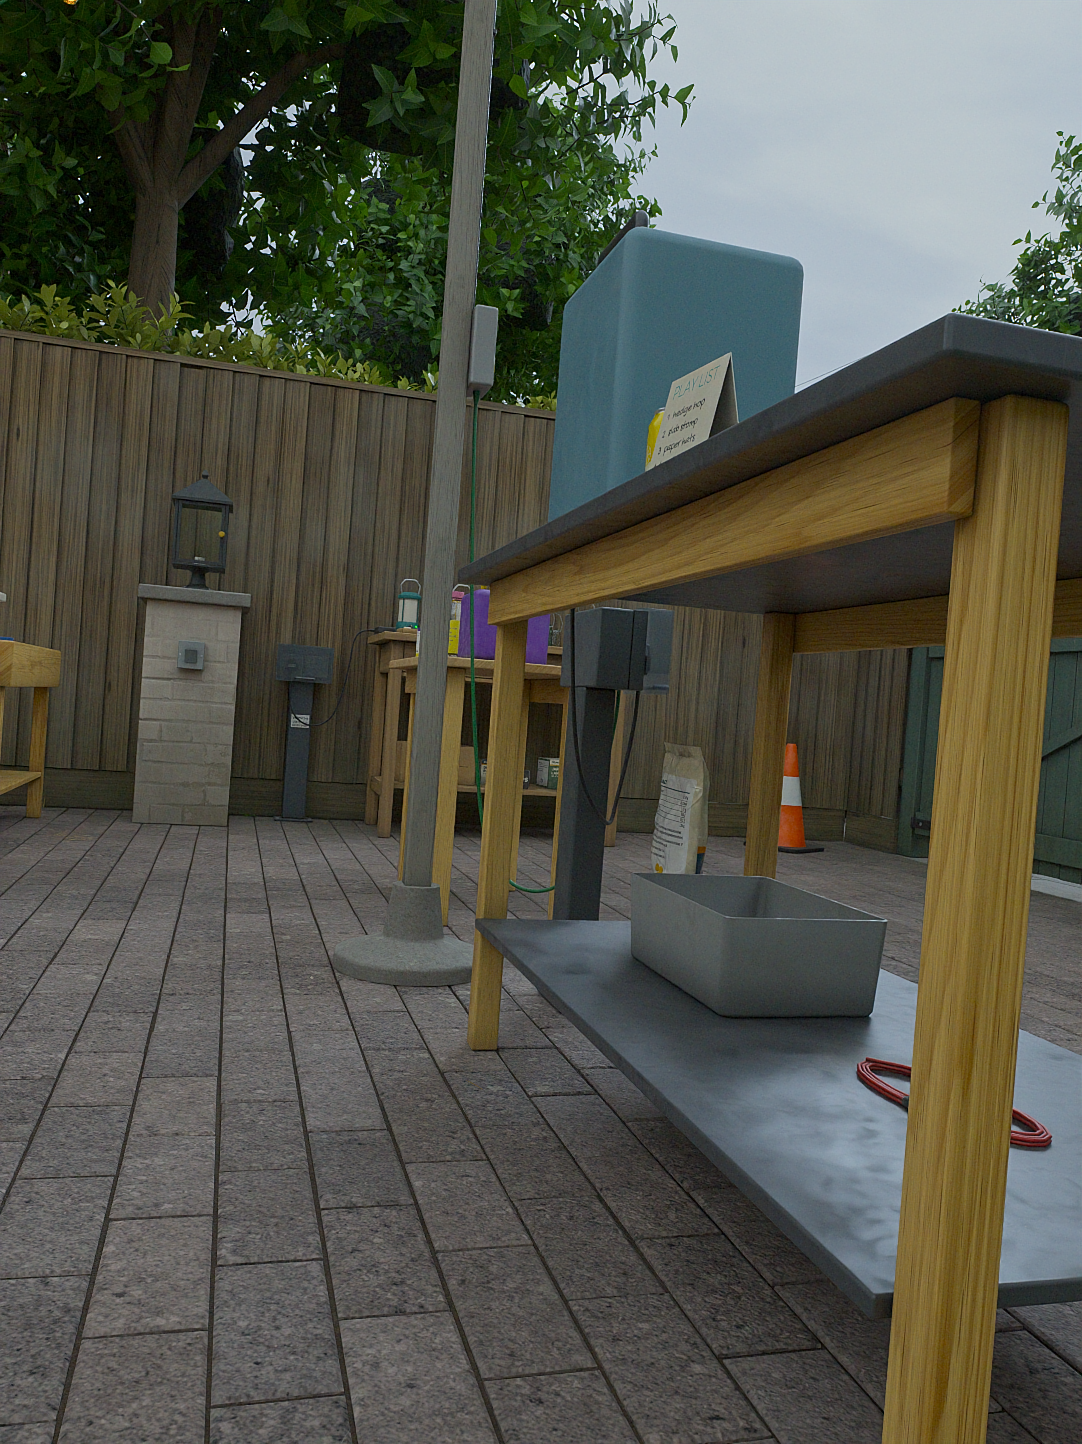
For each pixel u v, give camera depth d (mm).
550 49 8073
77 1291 927
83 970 1938
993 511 579
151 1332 881
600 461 1411
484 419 4675
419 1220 1102
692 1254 1068
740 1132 853
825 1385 872
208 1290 946
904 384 577
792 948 1190
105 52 6070
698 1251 1075
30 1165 1155
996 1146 587
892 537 1024
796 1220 707
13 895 2545
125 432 4298
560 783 2620
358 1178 1185
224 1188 1138
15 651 3149
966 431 590
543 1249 1060
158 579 4343
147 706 3982
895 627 1497
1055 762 3972
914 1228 603
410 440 4594
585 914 1922
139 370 4299
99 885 2750
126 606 4316
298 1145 1259
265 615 4455
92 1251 996
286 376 4441
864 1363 905
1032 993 2309
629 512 996
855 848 4957
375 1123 1340
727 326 1400
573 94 7782
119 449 4284
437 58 6228
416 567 4614
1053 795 3970
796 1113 904
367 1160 1233
